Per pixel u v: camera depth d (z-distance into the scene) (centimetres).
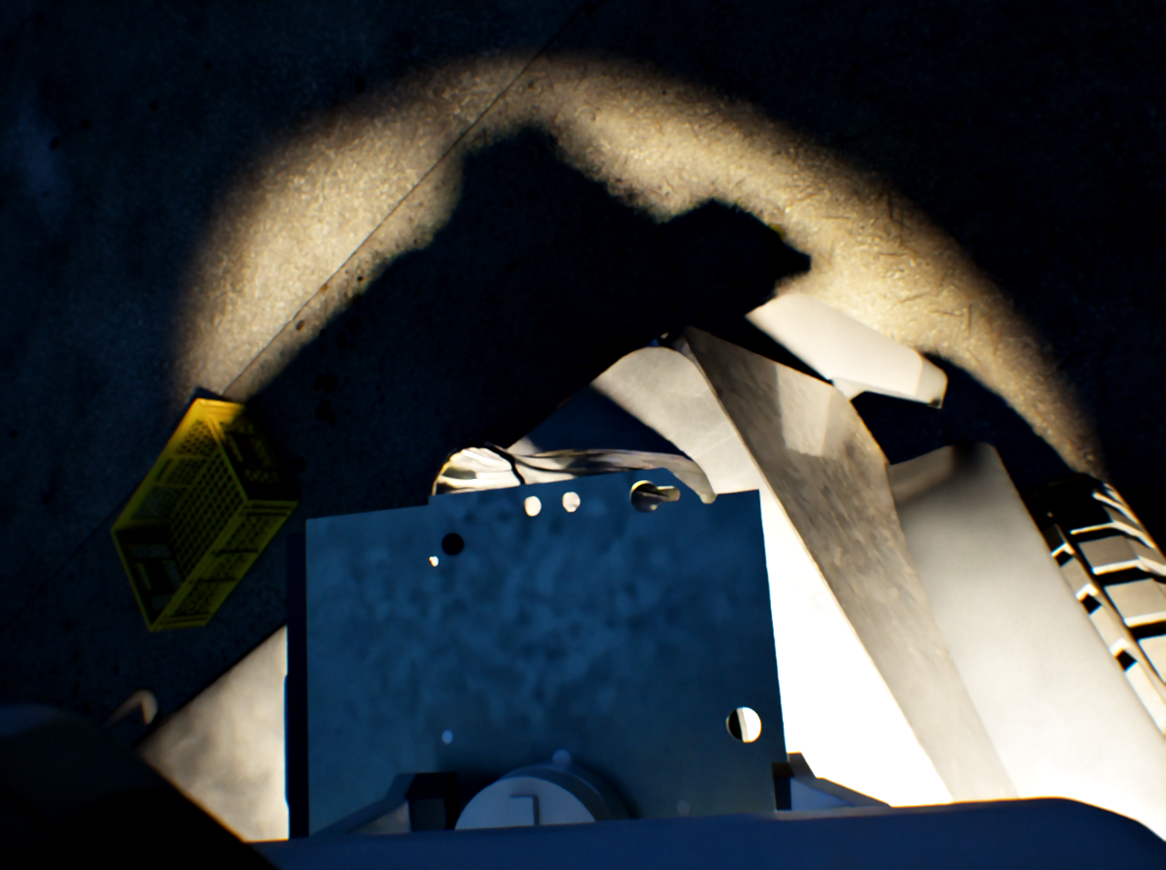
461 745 22.0
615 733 20.7
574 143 200.8
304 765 23.7
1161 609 70.9
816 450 70.3
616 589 21.2
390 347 230.3
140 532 276.4
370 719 23.1
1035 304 143.5
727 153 178.1
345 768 23.1
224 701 78.6
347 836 16.4
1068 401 139.6
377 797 22.6
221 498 266.8
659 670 20.6
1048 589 65.4
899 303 156.0
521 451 67.3
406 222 230.6
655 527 21.1
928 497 79.1
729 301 175.1
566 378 196.7
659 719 20.4
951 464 81.8
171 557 277.4
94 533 309.4
